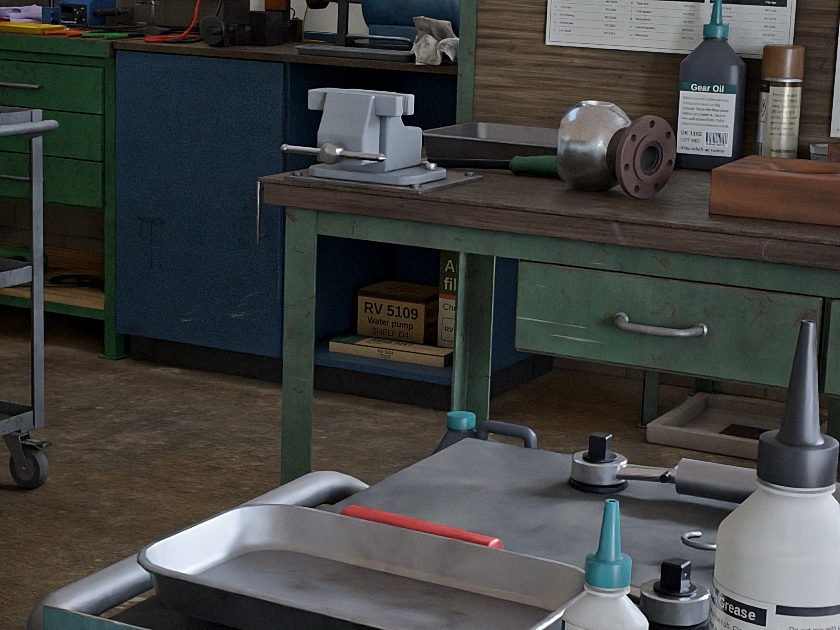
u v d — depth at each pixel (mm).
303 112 4979
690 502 1291
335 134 2576
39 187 3991
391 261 5532
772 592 835
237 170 4996
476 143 2923
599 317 2500
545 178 2781
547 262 2640
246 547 1112
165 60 5045
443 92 5397
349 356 5023
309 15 5389
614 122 2611
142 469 4279
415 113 5450
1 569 3599
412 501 1271
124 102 5131
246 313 5059
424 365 4952
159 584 1016
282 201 2674
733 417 4881
